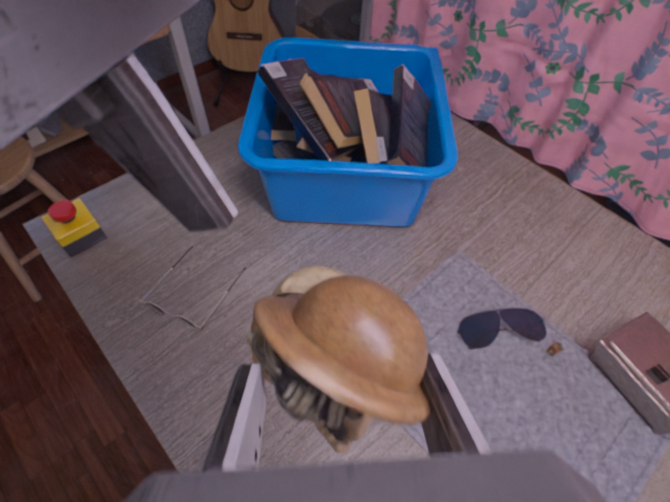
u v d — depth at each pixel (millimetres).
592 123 827
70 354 1389
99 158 1918
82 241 744
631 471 581
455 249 795
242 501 87
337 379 121
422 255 784
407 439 598
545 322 709
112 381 1344
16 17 82
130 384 627
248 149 662
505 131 975
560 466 93
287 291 299
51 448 1225
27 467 1194
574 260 791
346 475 92
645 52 693
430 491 88
